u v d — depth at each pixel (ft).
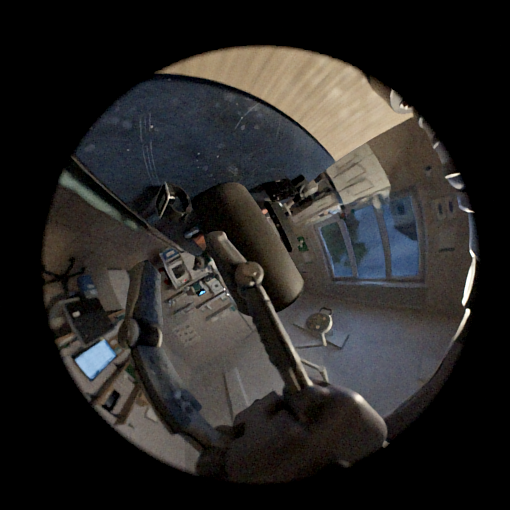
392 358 1.575
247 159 0.487
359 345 3.158
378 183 1.545
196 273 5.369
